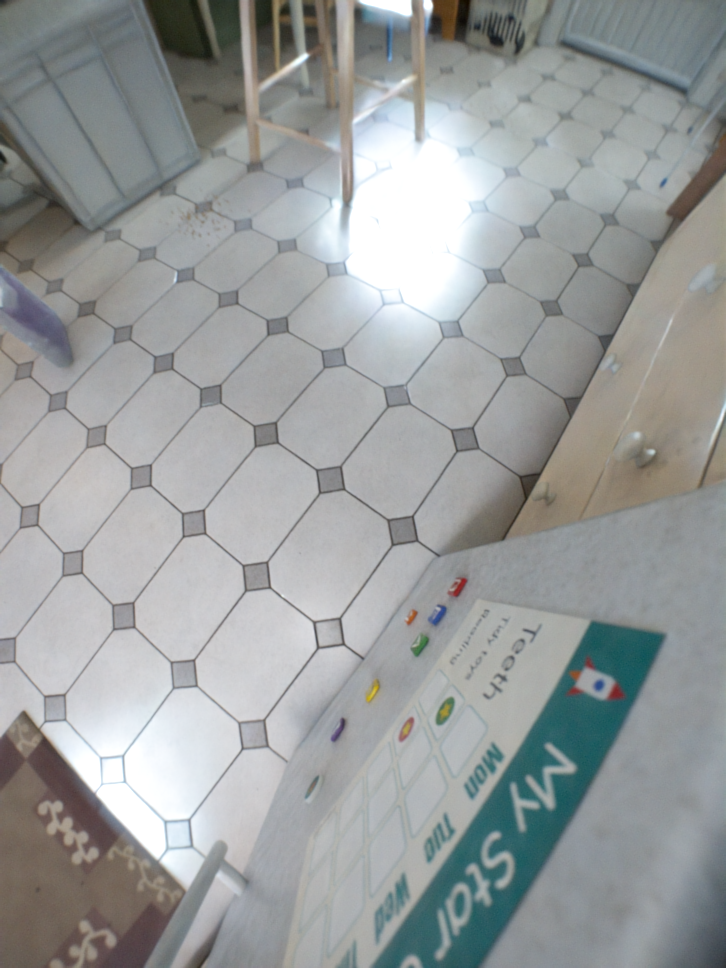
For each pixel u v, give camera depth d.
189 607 0.737
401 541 0.769
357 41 1.380
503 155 1.127
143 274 0.990
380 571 0.754
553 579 0.204
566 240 1.008
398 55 1.337
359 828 0.201
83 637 0.719
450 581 0.454
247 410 0.855
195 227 1.039
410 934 0.109
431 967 0.093
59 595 0.743
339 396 0.860
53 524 0.788
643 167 1.123
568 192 1.073
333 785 0.304
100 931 0.561
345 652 0.712
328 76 1.098
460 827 0.129
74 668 0.702
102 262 1.011
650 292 0.669
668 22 1.150
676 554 0.122
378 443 0.827
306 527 0.779
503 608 0.245
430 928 0.104
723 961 0.053
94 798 0.627
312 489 0.801
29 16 0.717
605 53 1.326
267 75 1.303
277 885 0.245
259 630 0.725
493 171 1.100
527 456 0.816
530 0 1.145
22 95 0.712
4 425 0.862
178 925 0.240
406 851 0.146
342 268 0.974
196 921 0.574
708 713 0.077
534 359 0.886
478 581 0.344
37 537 0.779
